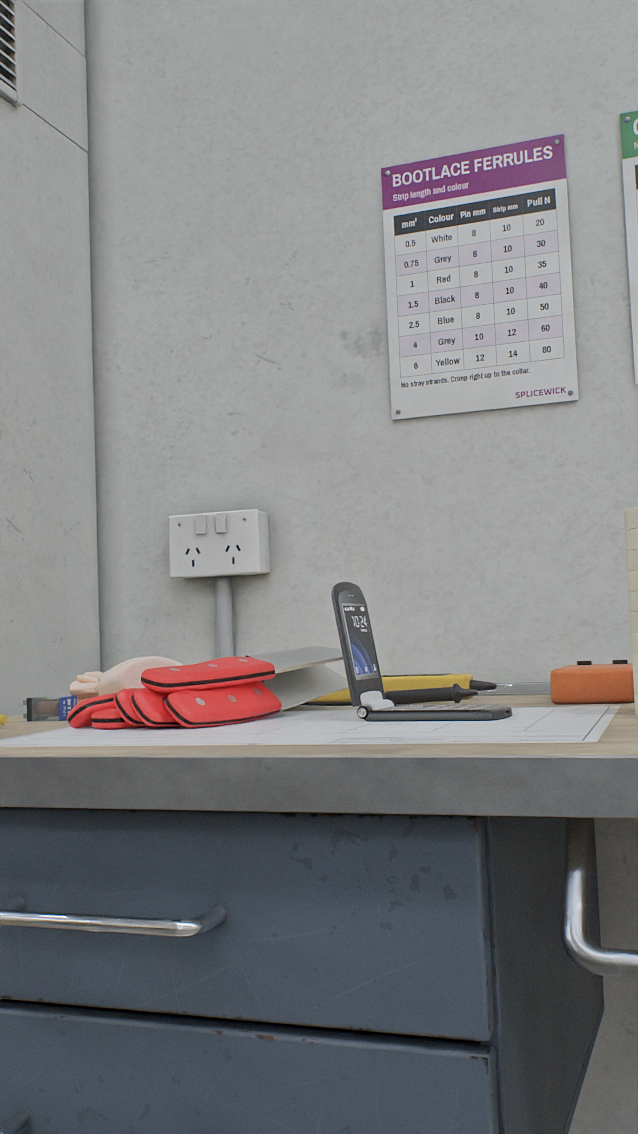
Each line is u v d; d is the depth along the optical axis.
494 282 1.231
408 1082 0.607
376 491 1.270
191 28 1.385
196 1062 0.651
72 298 1.356
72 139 1.378
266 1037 0.637
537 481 1.207
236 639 1.321
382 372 1.275
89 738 0.765
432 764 0.582
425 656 1.240
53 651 1.272
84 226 1.393
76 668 1.315
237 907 0.647
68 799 0.657
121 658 1.374
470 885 0.601
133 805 0.642
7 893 0.702
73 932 0.684
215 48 1.372
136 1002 0.667
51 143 1.332
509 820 0.674
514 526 1.214
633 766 0.547
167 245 1.381
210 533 1.297
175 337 1.371
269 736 0.726
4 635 1.186
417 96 1.278
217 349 1.350
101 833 0.681
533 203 1.220
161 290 1.381
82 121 1.403
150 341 1.382
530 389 1.211
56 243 1.329
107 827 0.679
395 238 1.274
